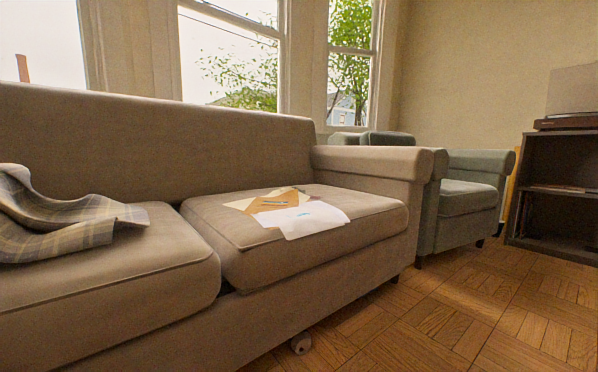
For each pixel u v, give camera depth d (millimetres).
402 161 967
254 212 689
